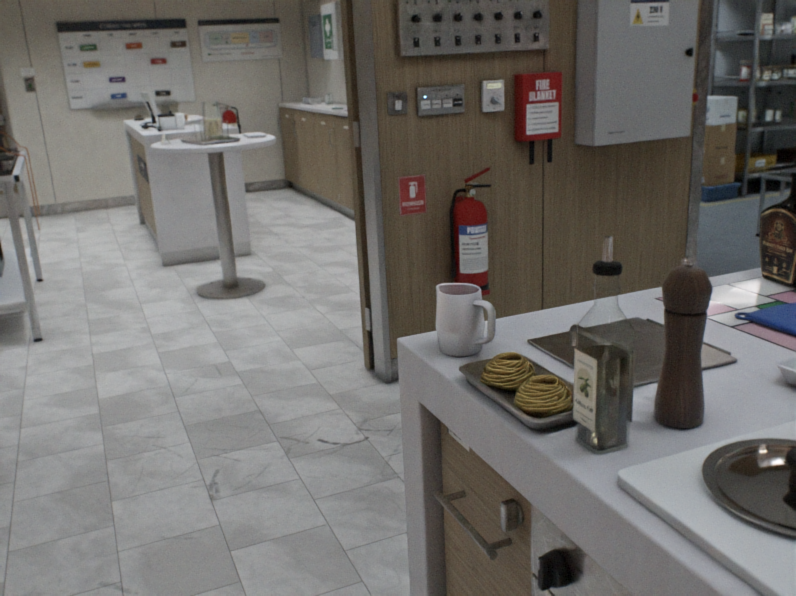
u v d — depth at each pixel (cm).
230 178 549.1
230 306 450.7
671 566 68.4
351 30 305.9
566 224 350.8
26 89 734.3
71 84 747.4
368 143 306.2
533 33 316.3
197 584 210.9
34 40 727.1
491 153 326.4
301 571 214.1
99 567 220.2
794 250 134.8
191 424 305.1
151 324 426.2
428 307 333.6
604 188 353.9
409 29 295.4
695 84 359.0
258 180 844.1
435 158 316.8
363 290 337.6
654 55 328.6
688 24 331.3
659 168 363.4
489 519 109.0
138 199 692.4
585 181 348.8
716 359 107.3
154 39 766.0
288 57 822.9
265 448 283.2
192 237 549.3
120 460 279.8
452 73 310.1
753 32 660.7
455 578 124.5
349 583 208.2
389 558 217.7
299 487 256.2
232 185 550.9
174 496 254.6
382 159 307.9
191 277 516.6
